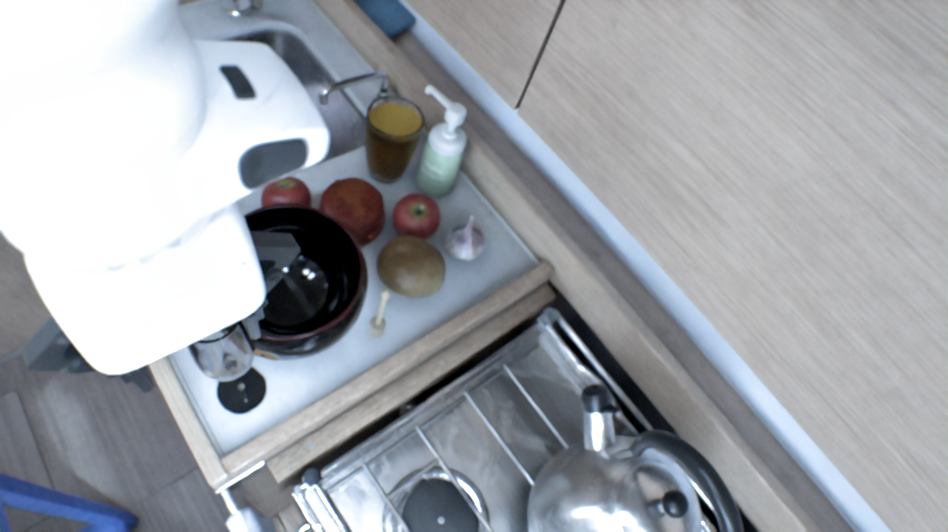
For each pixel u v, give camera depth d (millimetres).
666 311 760
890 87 295
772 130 367
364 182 720
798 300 406
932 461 364
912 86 286
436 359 692
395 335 676
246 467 543
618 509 494
